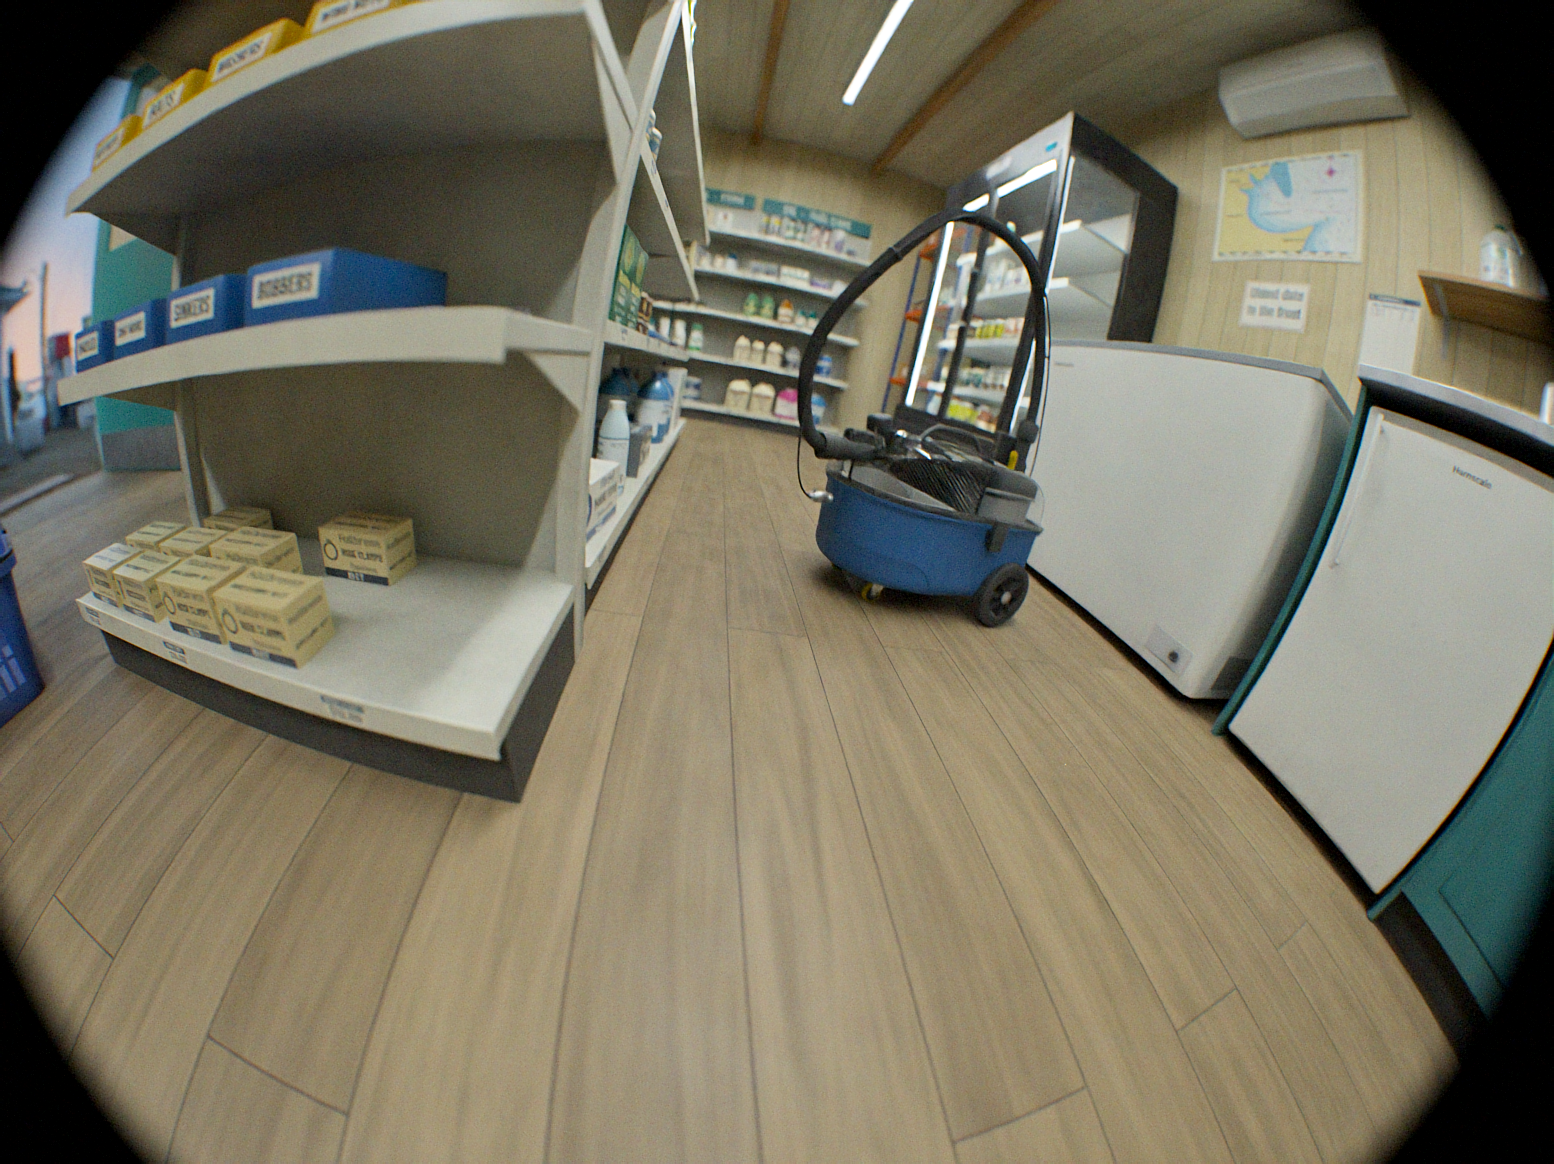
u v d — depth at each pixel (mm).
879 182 2991
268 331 207
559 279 441
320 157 252
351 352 235
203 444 419
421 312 234
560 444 508
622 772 498
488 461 532
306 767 352
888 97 1896
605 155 354
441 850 345
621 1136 180
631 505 960
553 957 295
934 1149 186
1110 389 1148
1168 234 1230
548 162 367
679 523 1268
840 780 554
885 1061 259
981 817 526
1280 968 264
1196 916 371
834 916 385
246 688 301
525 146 350
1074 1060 241
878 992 317
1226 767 674
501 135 324
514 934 301
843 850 459
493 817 398
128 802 179
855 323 3603
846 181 2982
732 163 2852
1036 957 348
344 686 328
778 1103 223
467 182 359
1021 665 919
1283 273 776
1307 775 512
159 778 227
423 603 475
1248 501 705
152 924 119
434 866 328
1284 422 591
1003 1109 211
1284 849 457
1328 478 592
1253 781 635
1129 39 708
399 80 173
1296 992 223
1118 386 1113
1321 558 546
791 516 1541
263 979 160
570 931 320
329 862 281
